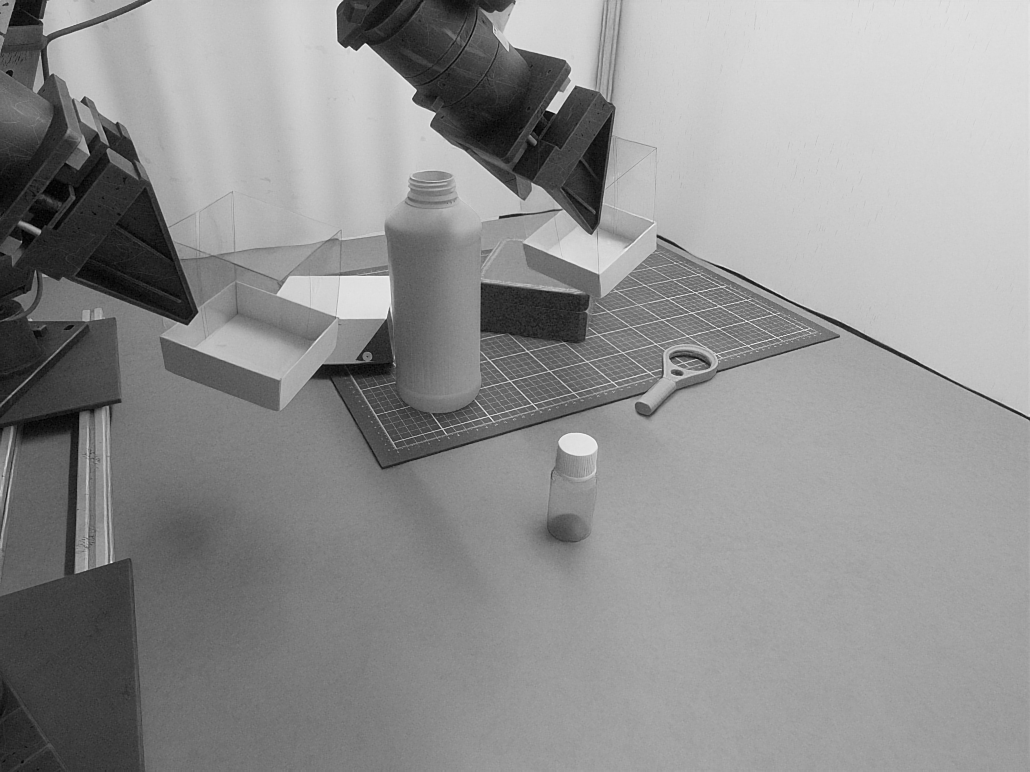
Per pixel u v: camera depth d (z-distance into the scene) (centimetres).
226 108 91.4
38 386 62.6
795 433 64.8
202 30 85.7
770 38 85.6
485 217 118.5
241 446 60.1
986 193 67.9
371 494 55.2
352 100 98.2
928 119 71.3
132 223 35.2
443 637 43.5
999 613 46.8
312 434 62.0
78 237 32.3
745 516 54.4
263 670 41.1
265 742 37.3
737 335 81.8
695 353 75.9
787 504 55.8
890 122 74.8
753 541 52.0
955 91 68.3
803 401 69.8
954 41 67.4
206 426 62.5
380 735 37.8
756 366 75.9
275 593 46.1
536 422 64.3
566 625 44.6
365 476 57.1
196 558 48.6
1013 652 44.1
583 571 48.8
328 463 58.4
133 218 35.1
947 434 65.5
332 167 101.7
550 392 69.1
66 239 32.0
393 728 38.2
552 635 43.9
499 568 48.7
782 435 64.4
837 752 37.9
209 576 47.2
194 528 51.2
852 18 75.9
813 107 82.8
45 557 48.2
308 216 102.7
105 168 31.2
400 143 104.0
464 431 62.7
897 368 76.6
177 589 46.2
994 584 49.1
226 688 40.0
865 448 63.0
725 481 58.2
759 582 48.4
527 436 62.9
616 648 43.2
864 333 84.0
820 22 79.6
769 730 38.9
